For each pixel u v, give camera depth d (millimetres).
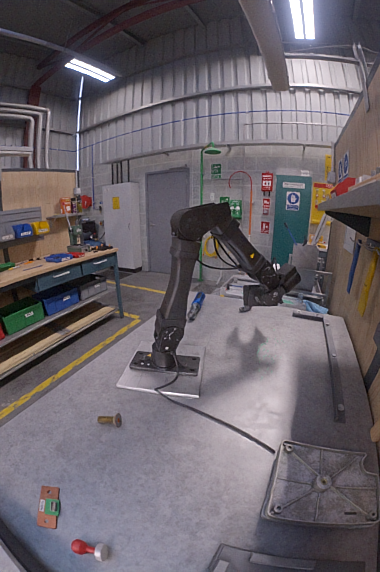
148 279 4247
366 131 577
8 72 2253
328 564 86
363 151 655
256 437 378
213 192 3645
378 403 380
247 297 733
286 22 1894
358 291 725
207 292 3597
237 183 3420
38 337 1907
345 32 1525
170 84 3301
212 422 421
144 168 4042
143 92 3604
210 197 3672
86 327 2256
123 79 3604
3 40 1467
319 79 2283
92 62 2726
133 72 3372
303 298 1301
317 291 1450
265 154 3064
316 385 501
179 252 466
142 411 445
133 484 283
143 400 477
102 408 443
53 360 1860
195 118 3243
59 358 1899
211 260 4078
